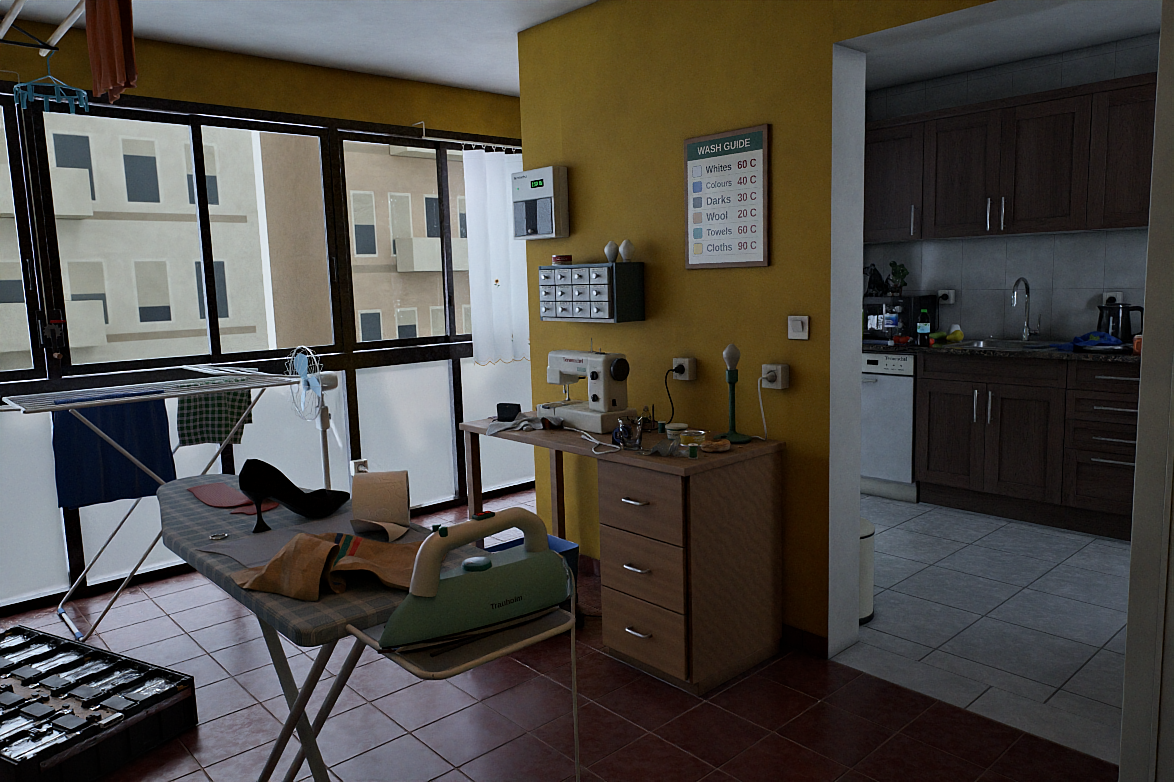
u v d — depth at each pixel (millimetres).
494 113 4958
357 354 4467
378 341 4606
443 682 2787
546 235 3618
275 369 4174
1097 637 2982
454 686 2761
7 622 3415
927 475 4601
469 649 1064
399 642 1054
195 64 3832
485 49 4007
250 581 1271
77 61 3523
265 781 1748
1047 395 4096
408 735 2468
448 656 1046
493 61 4230
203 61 3854
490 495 5128
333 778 2266
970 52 4343
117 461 3304
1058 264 4527
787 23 2721
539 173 3608
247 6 3299
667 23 3096
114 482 3299
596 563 3727
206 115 3904
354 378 4472
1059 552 3867
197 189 3887
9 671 2673
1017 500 4320
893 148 4811
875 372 4770
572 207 3601
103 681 2568
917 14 2403
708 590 2635
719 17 2919
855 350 2841
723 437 2843
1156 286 1641
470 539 1113
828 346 2737
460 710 2606
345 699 2693
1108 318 4137
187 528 1606
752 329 2958
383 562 1368
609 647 2942
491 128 4952
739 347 3010
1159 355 1650
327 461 4182
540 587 1153
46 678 2584
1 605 3482
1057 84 4437
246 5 3287
